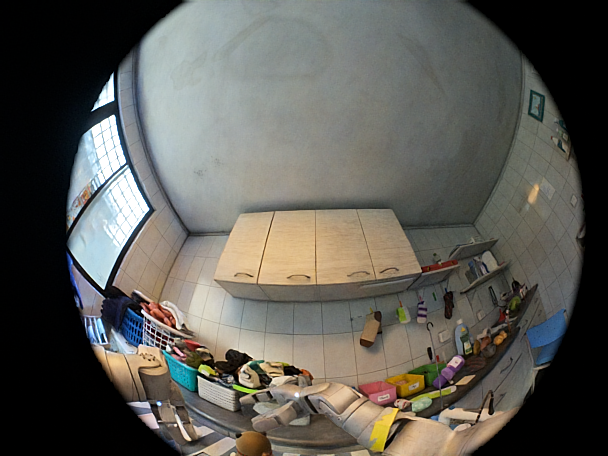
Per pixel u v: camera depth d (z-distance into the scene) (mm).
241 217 1161
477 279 763
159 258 877
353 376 632
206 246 1302
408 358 669
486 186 1120
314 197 1236
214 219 1307
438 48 304
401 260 887
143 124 386
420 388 363
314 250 945
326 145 936
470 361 341
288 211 1212
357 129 859
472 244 1020
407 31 281
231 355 541
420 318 801
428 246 1351
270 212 1204
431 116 730
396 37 344
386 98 691
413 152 959
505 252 956
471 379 191
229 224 1374
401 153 973
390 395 375
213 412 150
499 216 1075
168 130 575
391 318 896
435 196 1261
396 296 1013
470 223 1603
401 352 710
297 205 1282
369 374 632
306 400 153
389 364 664
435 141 869
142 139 461
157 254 854
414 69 500
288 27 319
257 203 1231
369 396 390
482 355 307
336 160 1019
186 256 1182
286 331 841
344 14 255
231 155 897
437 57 368
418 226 1545
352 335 832
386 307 958
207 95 531
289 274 821
